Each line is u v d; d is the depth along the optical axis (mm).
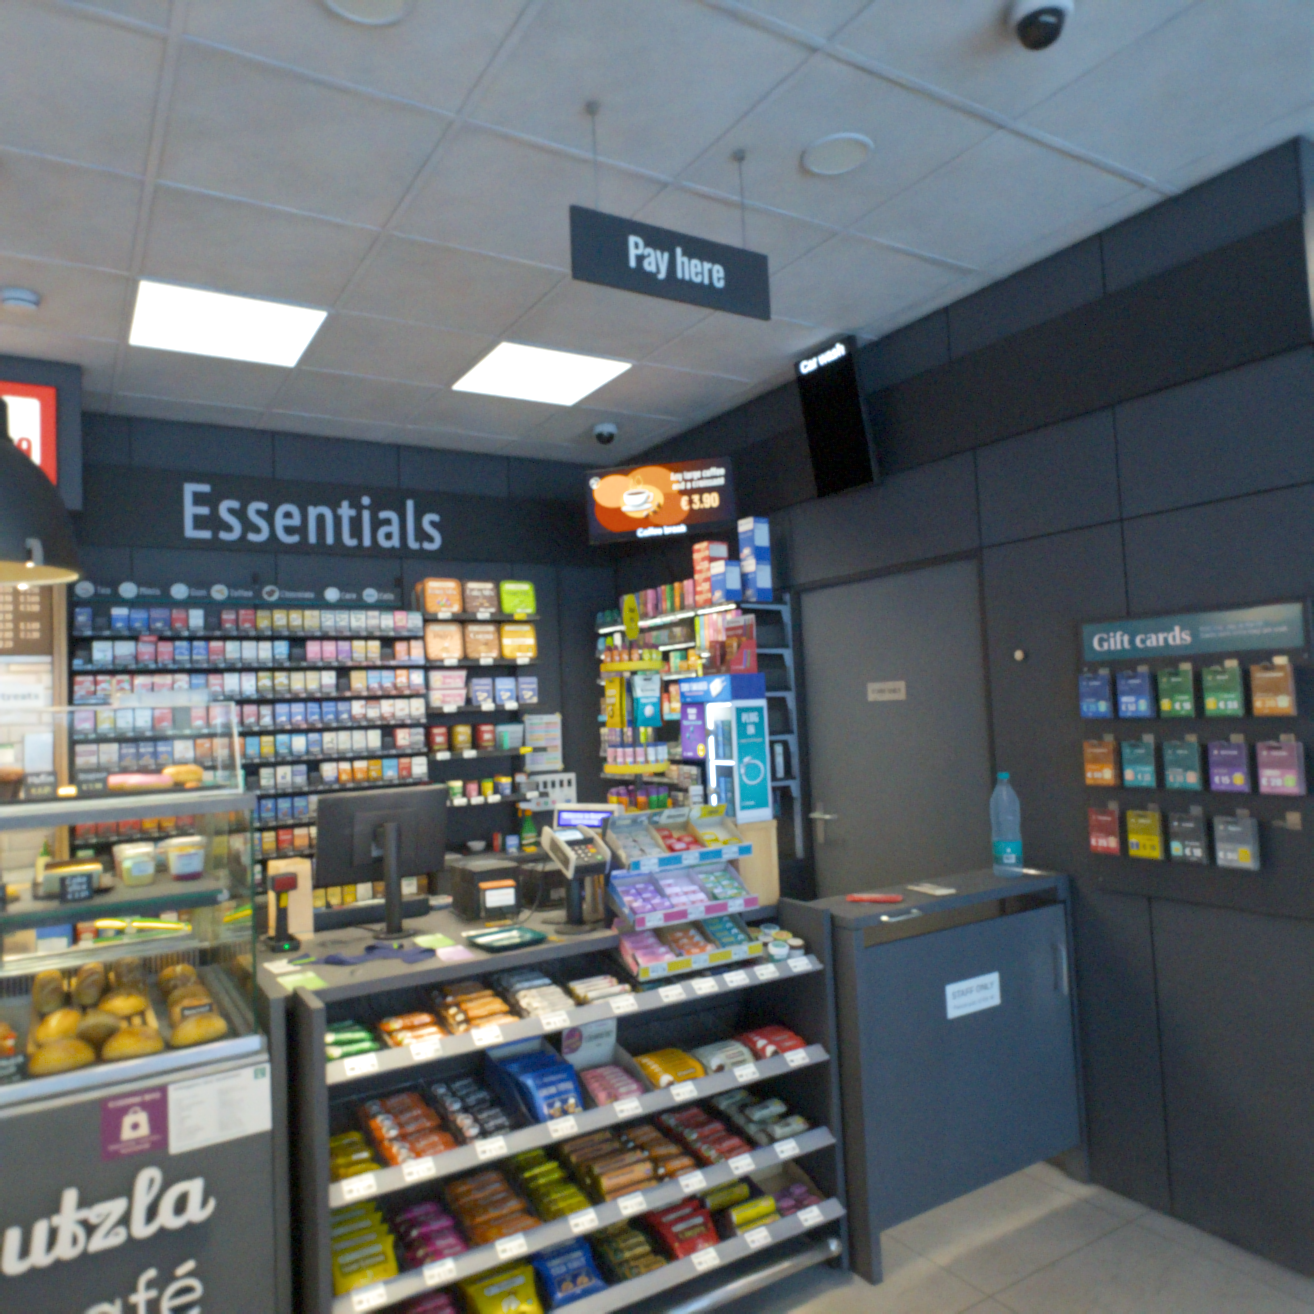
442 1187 2420
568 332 3570
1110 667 2922
